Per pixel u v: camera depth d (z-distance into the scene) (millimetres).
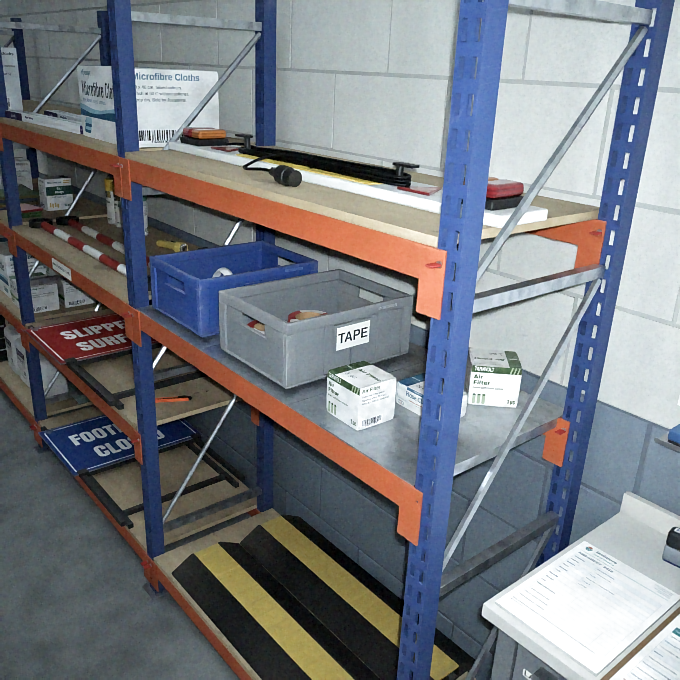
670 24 1310
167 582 2404
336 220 1294
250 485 3013
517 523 1865
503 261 1723
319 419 1501
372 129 1985
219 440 3158
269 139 2246
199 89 2108
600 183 1485
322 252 2284
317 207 1330
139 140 2045
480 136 1023
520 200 1257
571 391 1547
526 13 1536
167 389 2596
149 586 2562
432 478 1235
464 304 1122
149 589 2548
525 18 1541
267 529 2562
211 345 1868
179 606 2480
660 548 1460
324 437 1472
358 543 2465
